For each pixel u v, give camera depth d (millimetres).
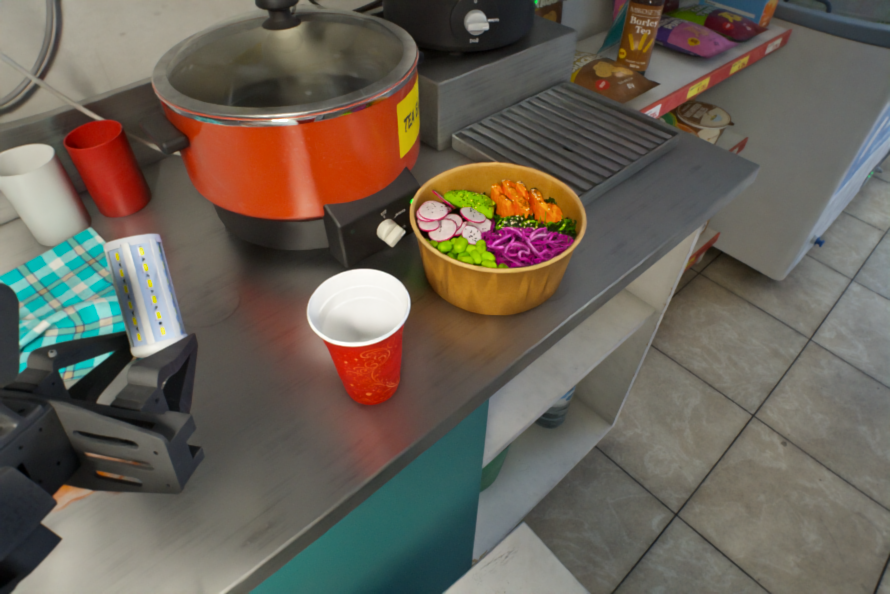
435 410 472
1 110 612
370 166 535
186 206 675
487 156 726
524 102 837
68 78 639
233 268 597
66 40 617
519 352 519
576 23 1208
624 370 1168
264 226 566
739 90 1542
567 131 775
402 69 525
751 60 1233
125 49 666
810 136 1452
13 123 608
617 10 1223
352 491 421
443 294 560
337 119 481
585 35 1256
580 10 1193
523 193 598
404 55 548
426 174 732
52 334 524
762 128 1545
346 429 459
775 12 1365
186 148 517
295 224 560
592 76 995
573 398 1359
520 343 526
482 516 1149
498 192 598
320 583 527
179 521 401
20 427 241
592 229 653
